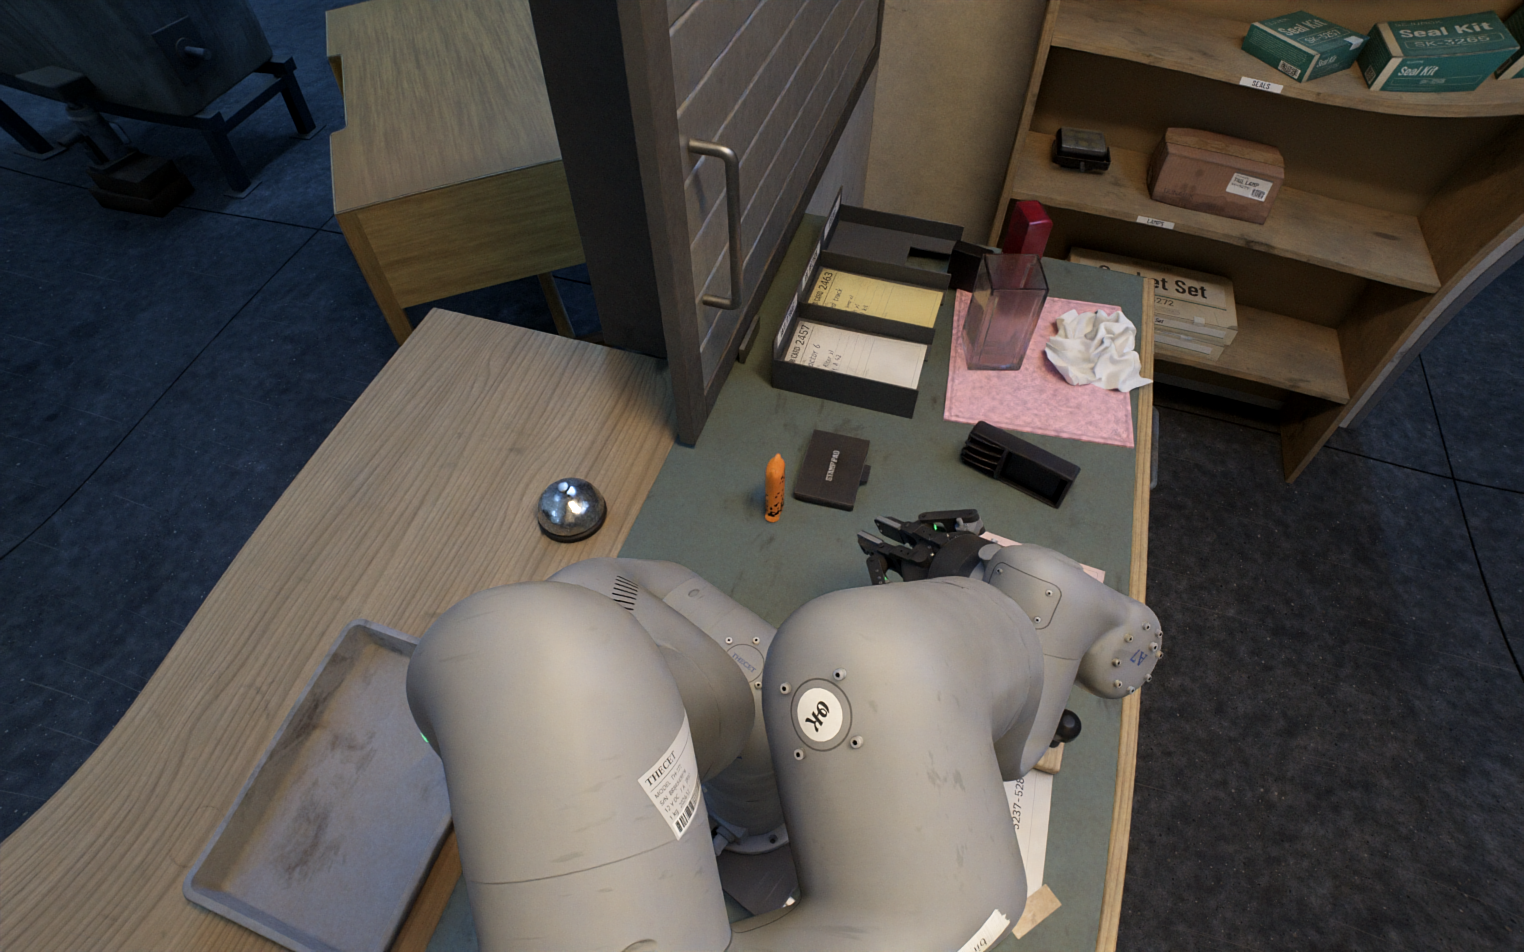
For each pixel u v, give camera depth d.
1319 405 2.072
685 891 0.249
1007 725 0.349
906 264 1.301
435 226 1.880
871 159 2.131
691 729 0.391
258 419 2.358
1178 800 1.683
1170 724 1.786
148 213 3.016
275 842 0.768
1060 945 0.716
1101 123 1.850
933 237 1.295
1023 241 1.103
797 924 0.275
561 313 2.431
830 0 1.180
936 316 1.226
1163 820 1.658
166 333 2.601
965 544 0.664
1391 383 2.129
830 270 1.245
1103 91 1.788
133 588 2.008
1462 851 1.606
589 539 0.988
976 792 0.273
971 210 2.158
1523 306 2.637
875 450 1.069
